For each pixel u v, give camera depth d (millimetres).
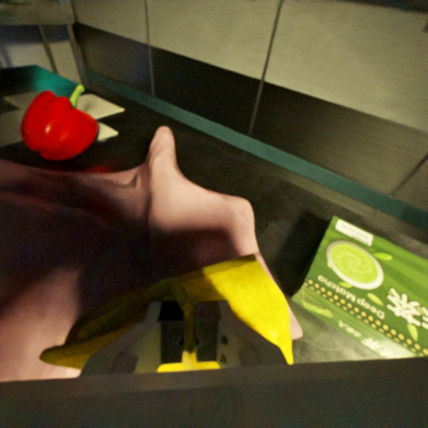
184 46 1410
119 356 63
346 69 1025
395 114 1014
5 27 1563
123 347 66
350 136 1163
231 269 195
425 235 1220
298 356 188
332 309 190
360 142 1152
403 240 301
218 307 91
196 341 86
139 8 1442
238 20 1163
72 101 329
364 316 182
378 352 187
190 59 1435
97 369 58
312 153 1323
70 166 326
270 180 361
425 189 1105
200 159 380
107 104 484
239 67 1290
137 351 70
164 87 1679
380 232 306
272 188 347
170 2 1310
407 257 232
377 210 1291
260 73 1244
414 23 840
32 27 1673
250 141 1492
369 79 999
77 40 1937
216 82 1421
